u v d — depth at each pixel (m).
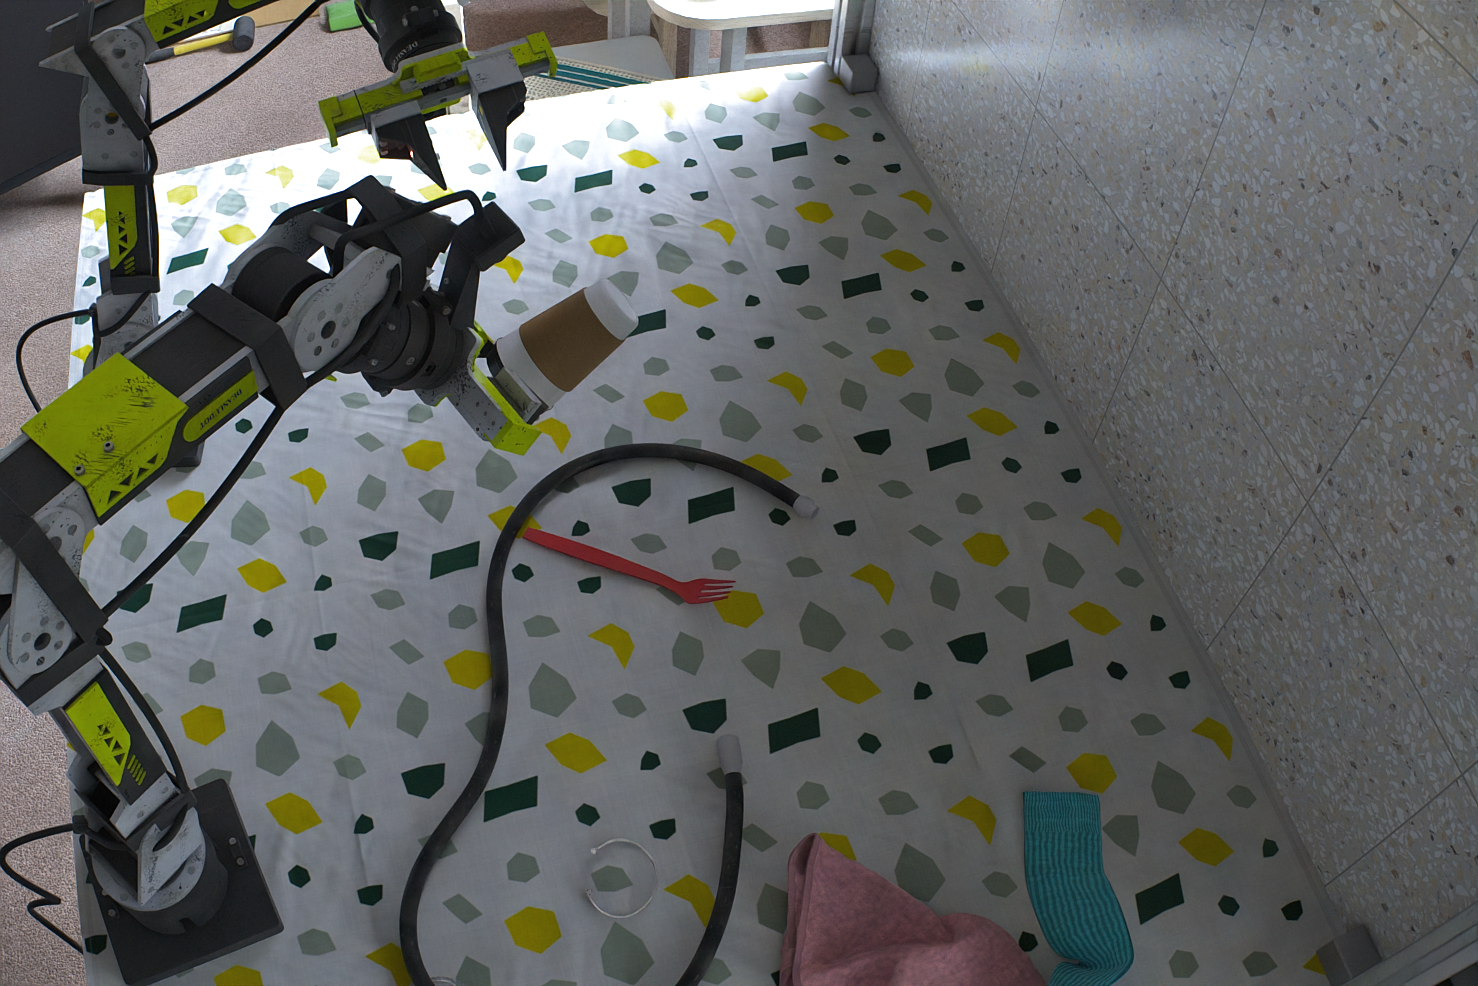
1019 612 1.143
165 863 0.836
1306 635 0.970
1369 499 0.863
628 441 1.235
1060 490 1.230
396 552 1.142
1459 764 0.801
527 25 3.045
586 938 0.941
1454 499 0.772
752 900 0.968
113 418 0.634
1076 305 1.239
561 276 1.365
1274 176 0.891
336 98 0.913
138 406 0.642
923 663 1.106
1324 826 0.978
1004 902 0.976
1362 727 0.912
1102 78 1.090
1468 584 0.770
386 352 0.779
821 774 1.038
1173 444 1.119
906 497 1.214
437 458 1.209
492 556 1.133
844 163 1.510
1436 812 0.831
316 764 1.011
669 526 1.178
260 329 0.685
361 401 1.246
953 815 1.021
